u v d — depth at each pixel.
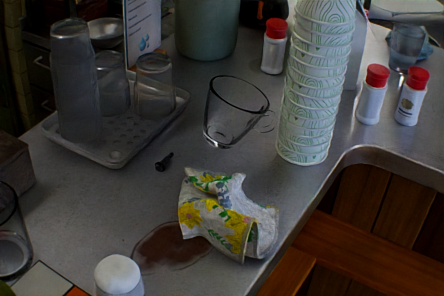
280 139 0.752
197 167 0.733
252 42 1.027
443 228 0.969
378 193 1.012
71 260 0.591
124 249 0.612
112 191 0.686
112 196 0.679
